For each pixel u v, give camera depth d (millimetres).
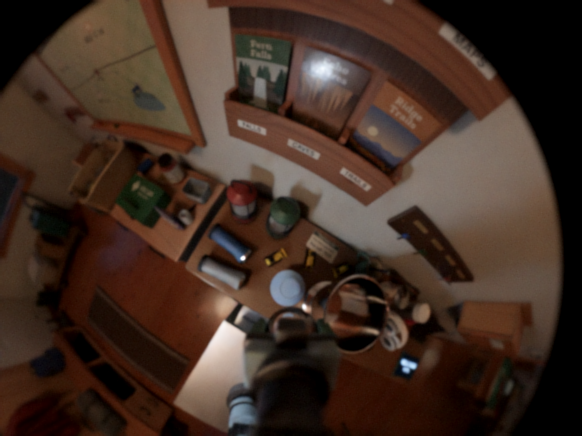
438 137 127
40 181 863
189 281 1514
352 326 494
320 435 61
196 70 220
